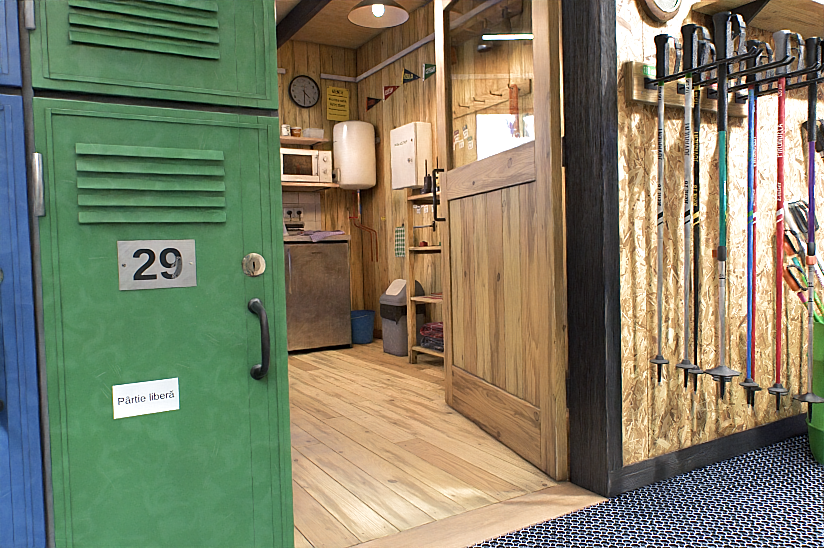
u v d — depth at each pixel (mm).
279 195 844
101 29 730
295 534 1738
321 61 5398
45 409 722
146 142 757
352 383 3656
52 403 712
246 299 824
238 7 811
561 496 1945
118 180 741
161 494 774
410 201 4178
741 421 2287
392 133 4744
